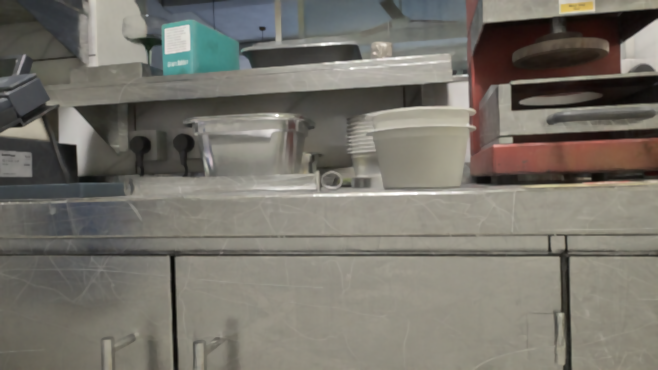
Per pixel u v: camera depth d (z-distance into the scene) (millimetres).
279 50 905
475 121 786
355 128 859
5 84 712
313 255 462
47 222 493
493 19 617
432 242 460
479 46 783
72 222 488
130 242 522
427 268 440
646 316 406
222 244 502
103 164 1120
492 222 409
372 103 998
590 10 594
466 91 962
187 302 486
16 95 707
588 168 547
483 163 653
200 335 484
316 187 527
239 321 476
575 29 755
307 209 440
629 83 579
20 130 915
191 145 1017
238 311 476
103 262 504
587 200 395
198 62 905
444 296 437
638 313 407
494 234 411
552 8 603
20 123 710
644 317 406
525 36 770
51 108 757
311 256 462
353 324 454
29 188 558
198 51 906
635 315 407
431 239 461
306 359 463
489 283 430
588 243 434
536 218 403
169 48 911
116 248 525
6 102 692
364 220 430
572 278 416
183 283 487
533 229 403
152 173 1058
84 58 1108
